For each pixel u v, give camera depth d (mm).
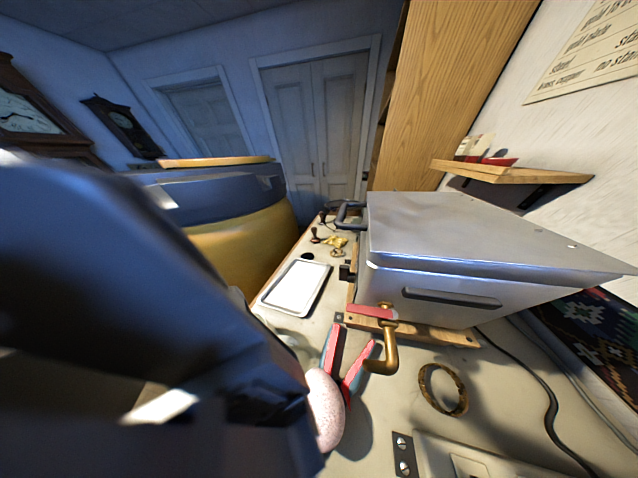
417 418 192
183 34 1093
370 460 167
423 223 156
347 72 1078
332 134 1381
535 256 103
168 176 555
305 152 1549
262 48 1070
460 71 438
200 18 983
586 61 257
